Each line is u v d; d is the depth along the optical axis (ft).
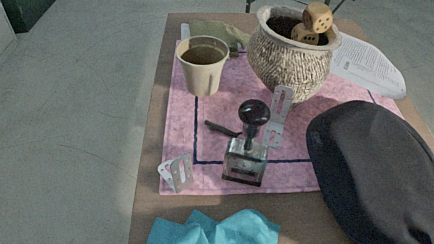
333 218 1.203
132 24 6.041
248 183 1.285
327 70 1.437
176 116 1.564
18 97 4.411
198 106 1.621
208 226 1.167
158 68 1.864
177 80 1.768
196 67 1.449
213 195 1.269
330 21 1.418
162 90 1.720
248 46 1.565
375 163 1.170
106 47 5.419
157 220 1.174
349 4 7.351
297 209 1.232
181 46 1.575
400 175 1.131
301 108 1.642
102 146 3.806
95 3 6.826
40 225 2.976
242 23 2.308
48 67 4.977
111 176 3.499
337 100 1.704
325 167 1.194
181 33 2.114
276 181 1.313
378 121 1.329
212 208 1.226
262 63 1.451
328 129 1.291
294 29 1.559
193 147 1.428
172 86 1.728
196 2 6.839
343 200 1.077
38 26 6.083
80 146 3.786
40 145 3.758
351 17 6.781
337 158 1.186
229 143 1.164
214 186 1.286
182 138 1.463
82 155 3.688
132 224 1.157
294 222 1.191
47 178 3.410
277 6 1.548
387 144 1.246
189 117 1.562
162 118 1.567
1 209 3.045
